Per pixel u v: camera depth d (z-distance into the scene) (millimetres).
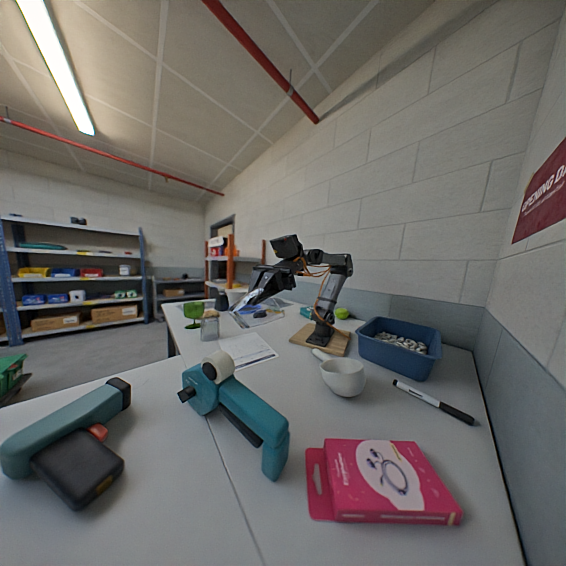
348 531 170
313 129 1060
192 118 1165
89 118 1185
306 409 313
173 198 2610
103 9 672
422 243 672
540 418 185
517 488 197
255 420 215
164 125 1237
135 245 2389
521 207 405
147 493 191
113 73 904
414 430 282
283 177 1300
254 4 641
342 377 324
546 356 199
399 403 338
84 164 1813
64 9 677
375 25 681
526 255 319
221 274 8619
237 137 1321
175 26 711
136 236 2370
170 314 826
